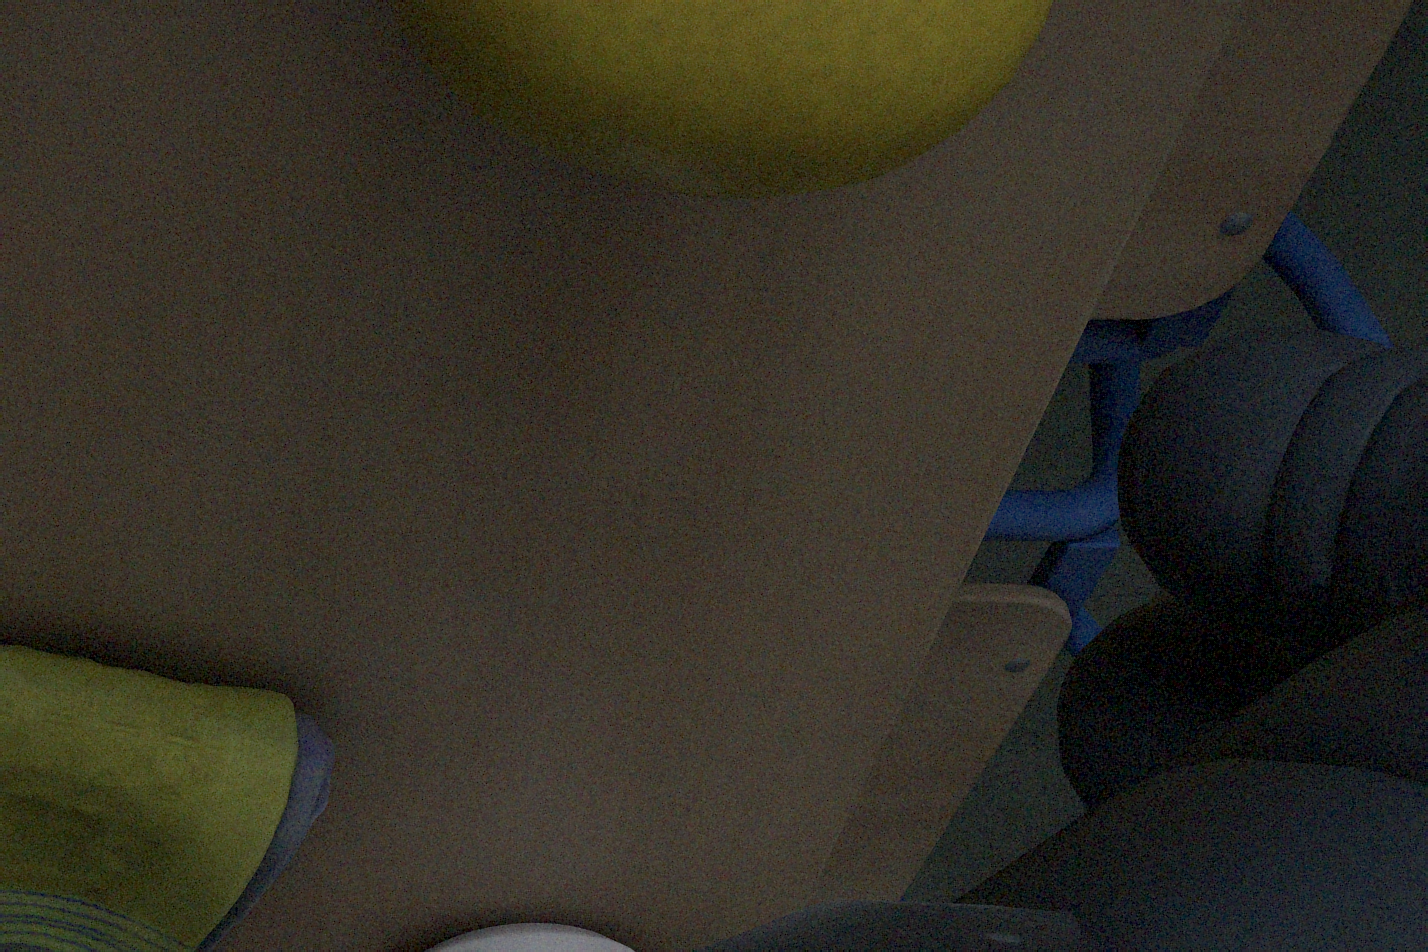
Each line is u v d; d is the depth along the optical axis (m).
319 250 0.286
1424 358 0.101
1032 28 0.210
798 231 0.294
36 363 0.298
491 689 0.385
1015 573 1.841
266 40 0.255
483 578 0.355
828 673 0.394
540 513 0.342
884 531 0.358
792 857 0.457
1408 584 0.095
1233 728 0.051
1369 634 0.052
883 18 0.194
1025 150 0.287
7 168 0.267
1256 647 0.116
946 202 0.293
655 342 0.310
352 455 0.324
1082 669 0.120
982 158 0.287
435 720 0.391
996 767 2.136
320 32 0.255
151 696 0.353
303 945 0.463
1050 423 1.667
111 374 0.302
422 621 0.364
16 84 0.256
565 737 0.402
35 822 0.367
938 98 0.205
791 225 0.293
